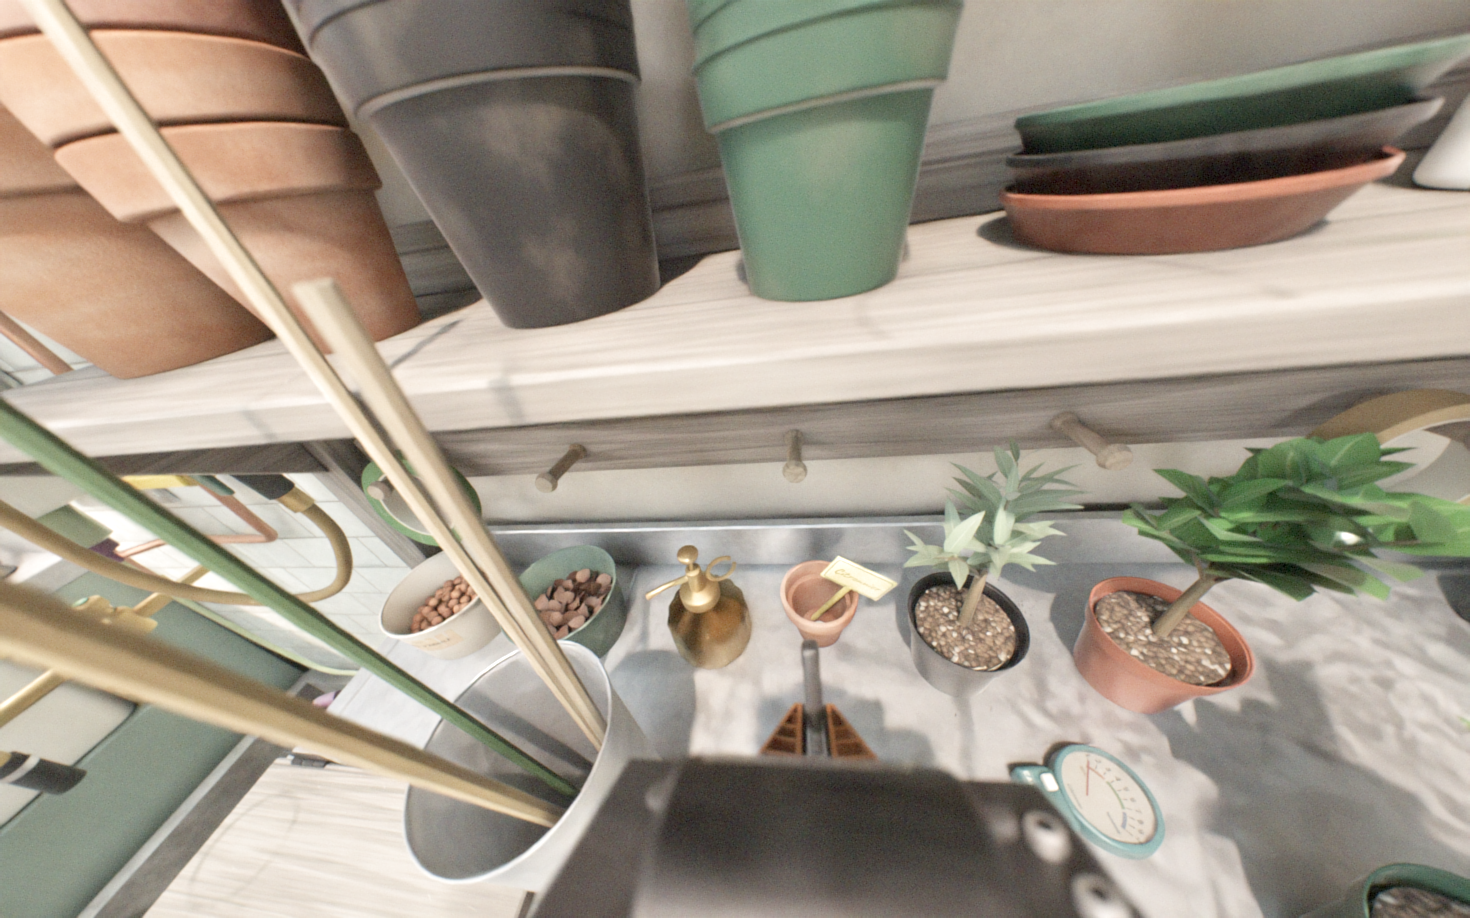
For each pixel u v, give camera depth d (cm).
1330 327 10.1
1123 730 31.3
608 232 17.0
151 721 75.6
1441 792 26.3
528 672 24.3
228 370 21.3
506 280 17.0
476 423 15.1
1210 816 27.0
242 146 15.3
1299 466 21.6
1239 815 26.8
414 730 39.5
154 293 21.8
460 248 16.8
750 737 34.7
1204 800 27.6
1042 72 23.2
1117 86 23.2
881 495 44.6
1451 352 10.1
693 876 5.2
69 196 18.9
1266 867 24.9
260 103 15.4
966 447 34.7
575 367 13.7
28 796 64.3
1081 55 22.6
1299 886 24.2
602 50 14.0
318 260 18.4
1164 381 29.5
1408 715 29.6
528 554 53.5
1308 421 30.0
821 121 11.8
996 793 8.1
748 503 47.7
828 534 44.6
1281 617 36.0
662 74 25.0
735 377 12.7
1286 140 10.9
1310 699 31.1
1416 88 10.7
